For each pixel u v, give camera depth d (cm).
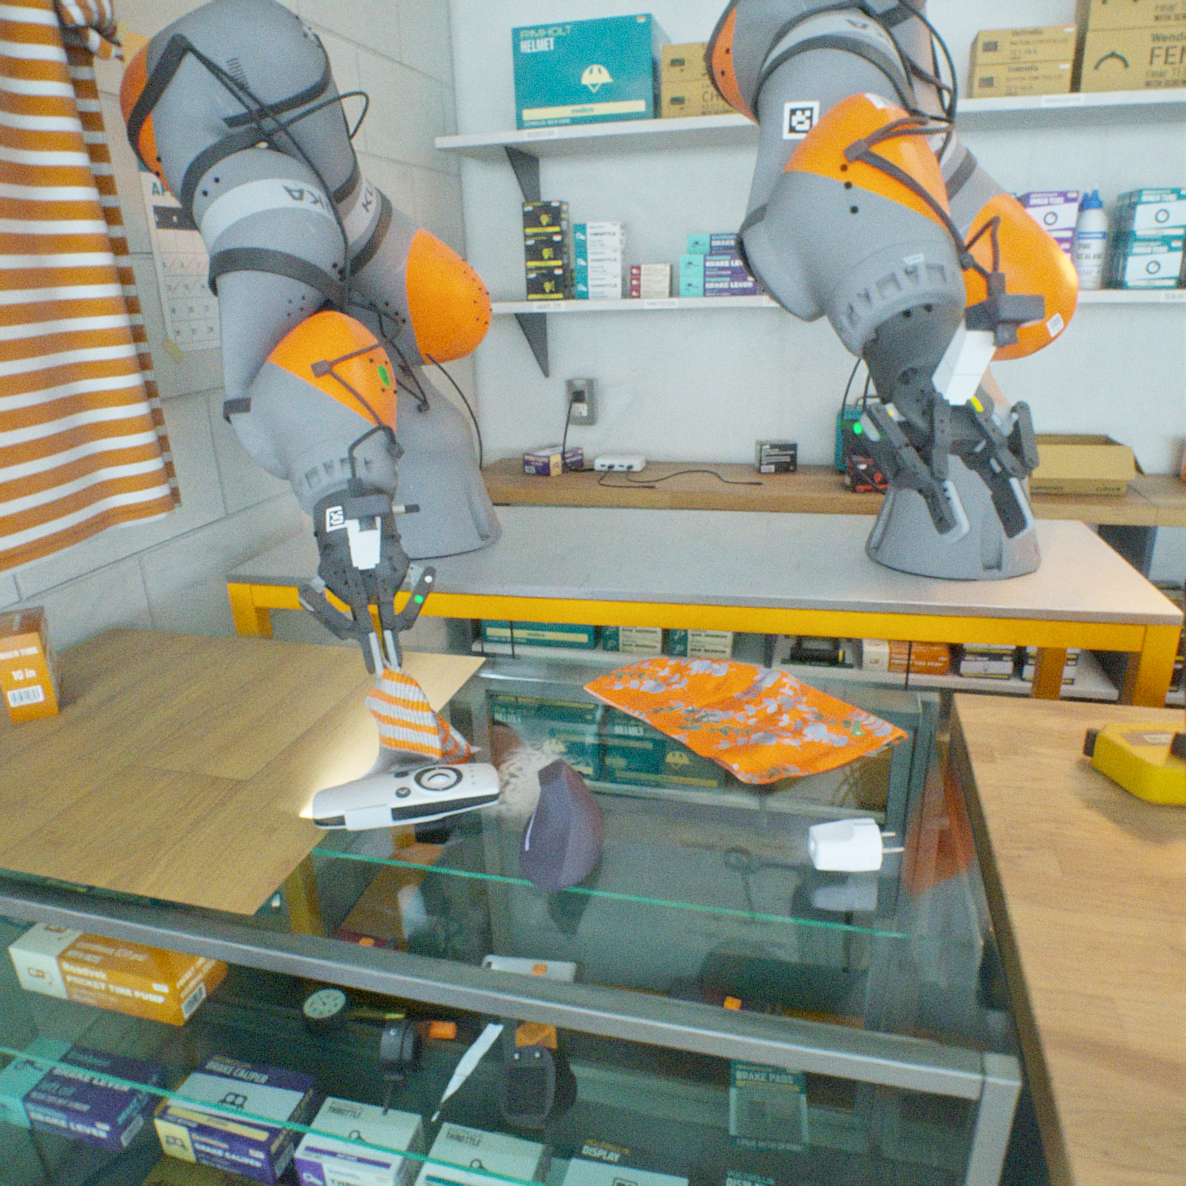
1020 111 167.9
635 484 209.6
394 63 187.0
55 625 112.1
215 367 138.9
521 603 121.4
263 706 93.0
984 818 75.3
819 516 149.3
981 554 117.8
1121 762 78.0
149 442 86.9
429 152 205.7
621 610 118.6
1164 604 106.0
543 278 201.0
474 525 139.5
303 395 82.1
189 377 133.4
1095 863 68.7
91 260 78.8
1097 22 158.8
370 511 73.2
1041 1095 51.4
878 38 76.6
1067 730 88.7
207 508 139.2
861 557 127.3
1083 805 76.2
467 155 208.4
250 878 65.7
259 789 77.5
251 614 131.4
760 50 83.8
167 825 72.5
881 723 83.3
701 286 192.8
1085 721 90.3
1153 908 63.5
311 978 59.3
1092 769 81.6
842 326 66.6
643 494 203.3
